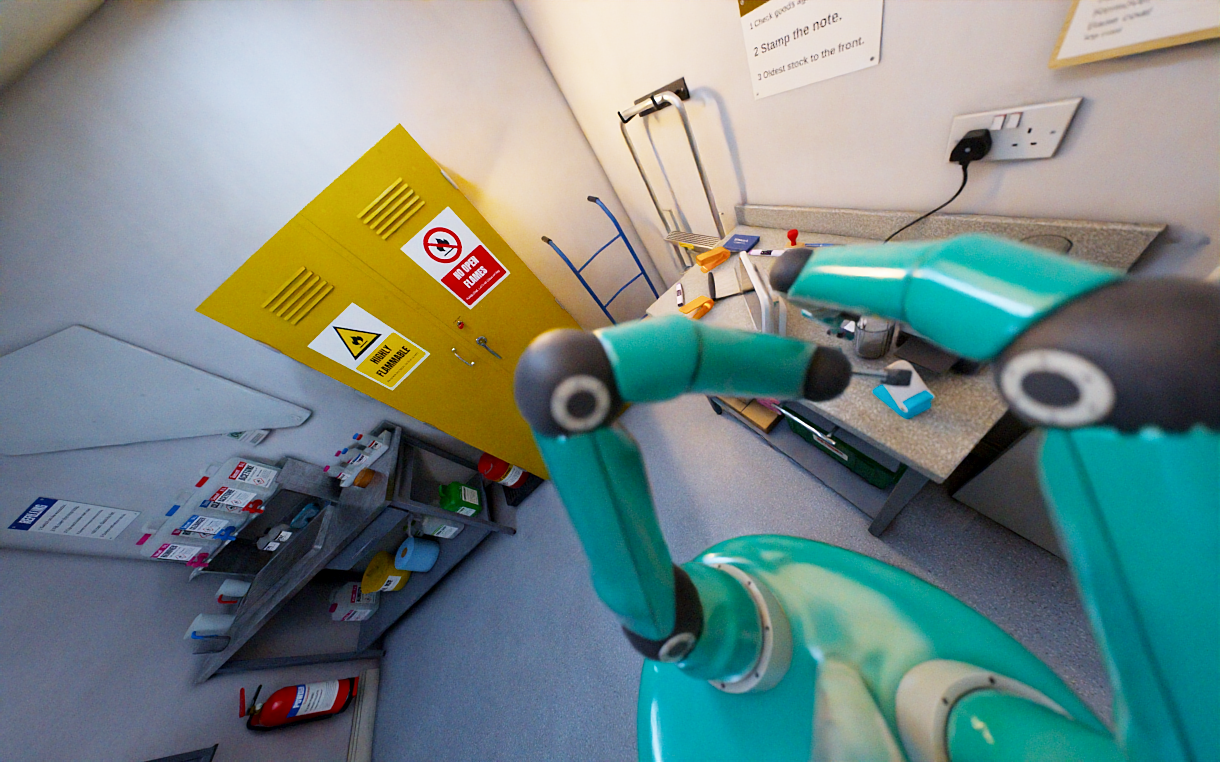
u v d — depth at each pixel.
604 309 1.790
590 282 1.948
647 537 0.263
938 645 0.324
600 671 1.237
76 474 1.150
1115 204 0.437
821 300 0.315
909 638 0.338
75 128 0.812
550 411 0.197
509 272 1.245
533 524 1.891
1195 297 0.111
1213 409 0.105
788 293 0.378
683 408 1.829
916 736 0.281
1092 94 0.386
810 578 0.419
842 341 0.656
